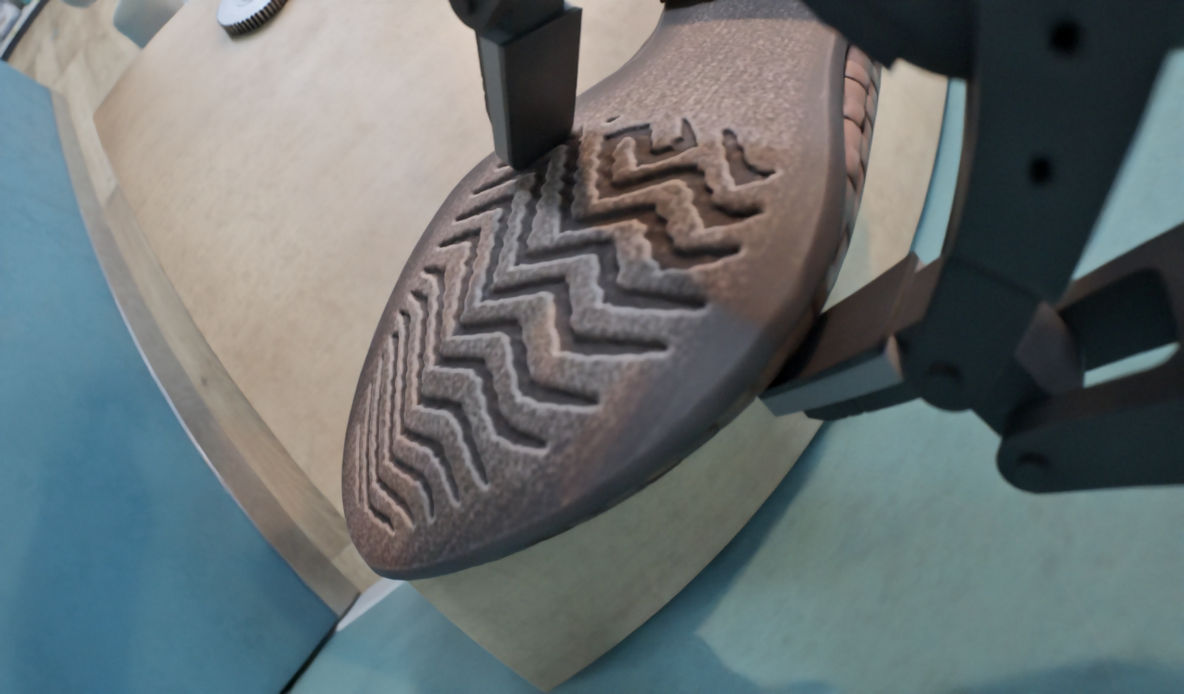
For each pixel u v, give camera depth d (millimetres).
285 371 157
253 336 161
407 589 495
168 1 343
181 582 409
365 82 170
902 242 121
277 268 163
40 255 584
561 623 127
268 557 585
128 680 227
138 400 612
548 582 130
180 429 658
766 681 65
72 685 165
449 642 259
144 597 341
